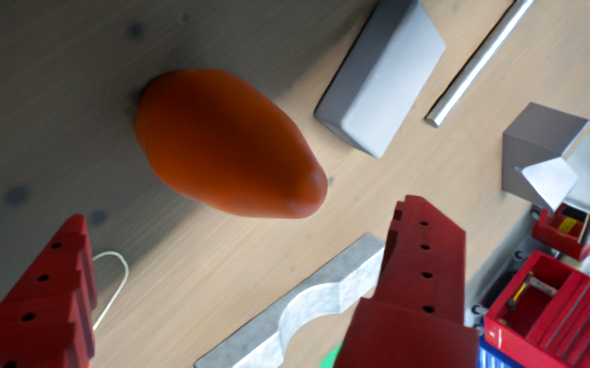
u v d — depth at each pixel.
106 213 0.172
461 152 0.343
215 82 0.149
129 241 0.184
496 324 3.356
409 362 0.064
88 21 0.143
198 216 0.202
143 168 0.175
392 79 0.220
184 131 0.141
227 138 0.135
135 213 0.180
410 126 0.284
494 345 3.618
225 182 0.135
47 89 0.143
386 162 0.282
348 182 0.265
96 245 0.175
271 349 0.249
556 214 3.609
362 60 0.216
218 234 0.214
